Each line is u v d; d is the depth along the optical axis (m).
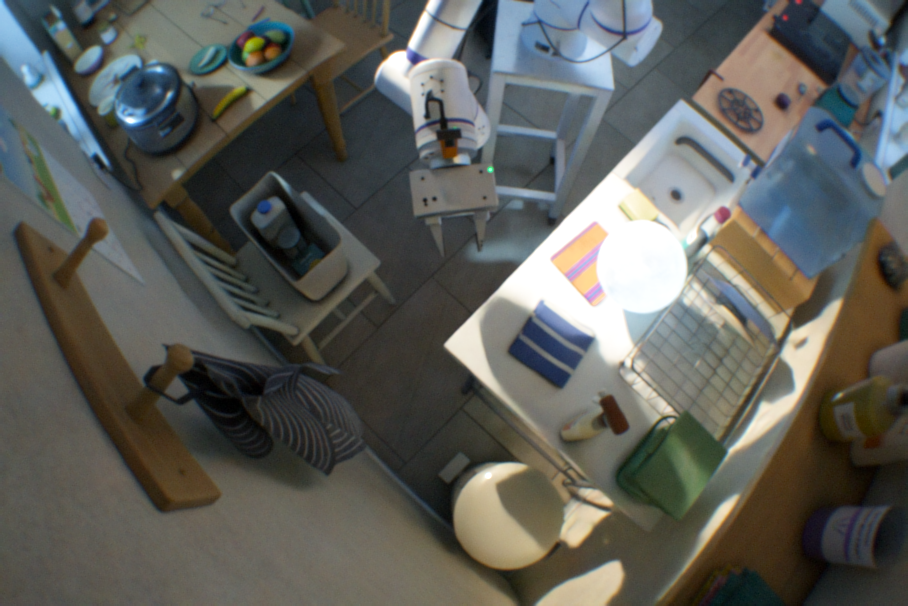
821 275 1.172
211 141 1.428
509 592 1.397
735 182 1.322
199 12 1.642
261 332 1.978
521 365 1.104
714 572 0.440
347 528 0.698
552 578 1.321
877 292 0.552
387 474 1.745
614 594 0.930
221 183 2.228
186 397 0.364
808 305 1.141
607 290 1.042
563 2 1.124
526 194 1.986
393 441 1.898
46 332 0.320
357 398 1.946
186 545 0.288
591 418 0.901
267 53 1.423
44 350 0.297
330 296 1.594
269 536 0.434
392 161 2.265
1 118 0.483
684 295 1.159
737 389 1.089
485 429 1.920
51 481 0.200
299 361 1.983
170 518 0.300
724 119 1.363
